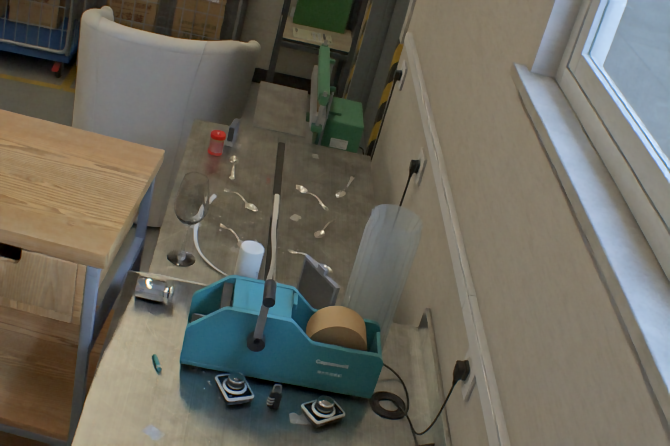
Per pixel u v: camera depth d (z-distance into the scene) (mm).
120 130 3486
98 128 3504
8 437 2290
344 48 4831
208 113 3531
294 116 3211
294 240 2473
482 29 2220
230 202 2563
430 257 2278
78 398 2002
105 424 1678
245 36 5202
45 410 2108
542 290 1476
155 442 1672
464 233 2014
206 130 2909
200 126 2923
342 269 2408
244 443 1727
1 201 1885
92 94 3445
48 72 4801
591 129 1533
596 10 1623
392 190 2972
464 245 1989
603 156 1460
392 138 3172
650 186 1280
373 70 4592
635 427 1068
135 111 3434
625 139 1396
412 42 3109
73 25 4627
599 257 1207
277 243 2442
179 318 2004
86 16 3361
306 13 4962
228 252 2347
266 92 3333
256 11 5129
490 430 1516
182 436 1703
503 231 1743
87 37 3357
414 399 1960
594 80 1572
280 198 2653
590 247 1319
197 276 2225
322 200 2699
